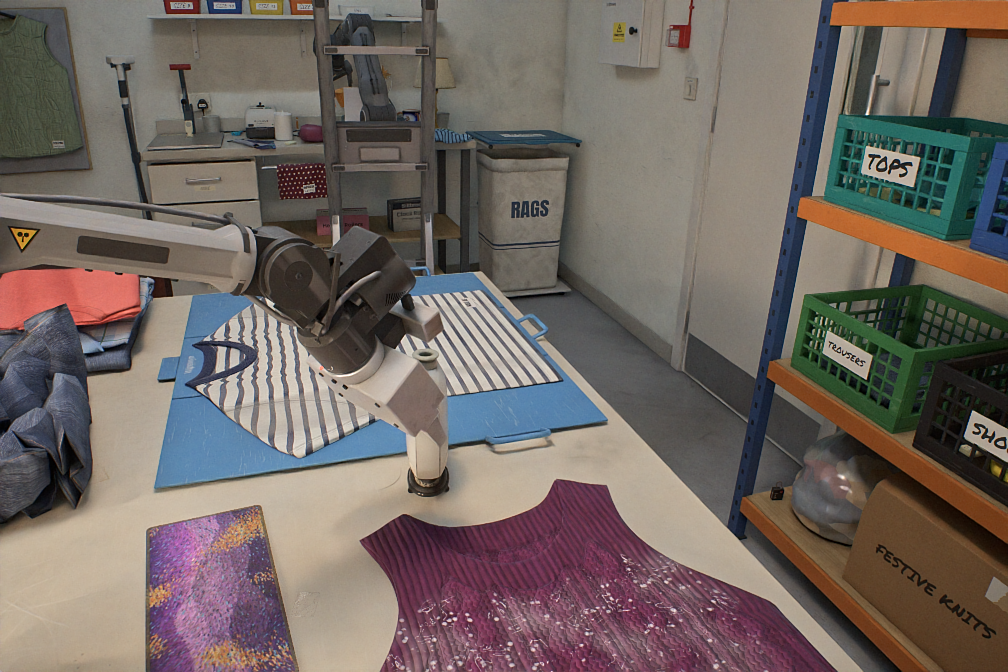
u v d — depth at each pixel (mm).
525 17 3804
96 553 728
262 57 3471
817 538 1851
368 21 2861
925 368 1720
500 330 1284
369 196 3914
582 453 940
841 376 1688
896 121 1609
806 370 1759
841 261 2176
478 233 4060
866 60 3338
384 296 638
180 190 3057
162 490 836
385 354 678
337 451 910
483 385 1085
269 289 557
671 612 659
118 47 3249
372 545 737
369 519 800
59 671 587
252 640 629
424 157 2779
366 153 2777
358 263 616
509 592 680
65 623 638
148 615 650
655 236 3236
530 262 3912
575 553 734
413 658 600
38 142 3209
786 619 657
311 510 812
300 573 715
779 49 2329
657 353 3313
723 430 2679
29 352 937
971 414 1316
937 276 1848
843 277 2175
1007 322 1609
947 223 1322
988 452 1419
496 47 3818
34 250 445
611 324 3644
